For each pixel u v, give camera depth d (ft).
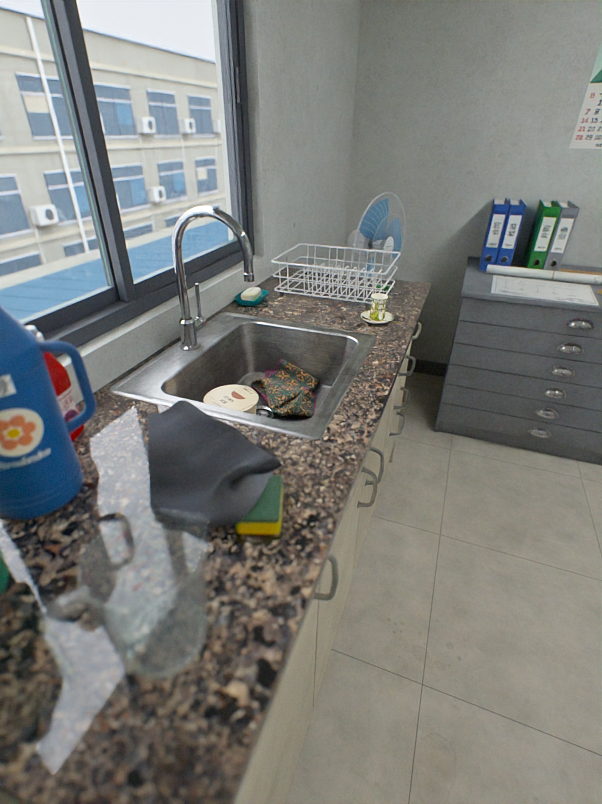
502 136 7.236
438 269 8.591
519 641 4.689
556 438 7.085
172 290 4.077
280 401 4.017
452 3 6.680
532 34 6.542
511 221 6.971
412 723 4.036
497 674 4.405
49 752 1.381
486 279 6.992
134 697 1.509
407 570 5.407
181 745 1.396
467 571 5.410
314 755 3.824
